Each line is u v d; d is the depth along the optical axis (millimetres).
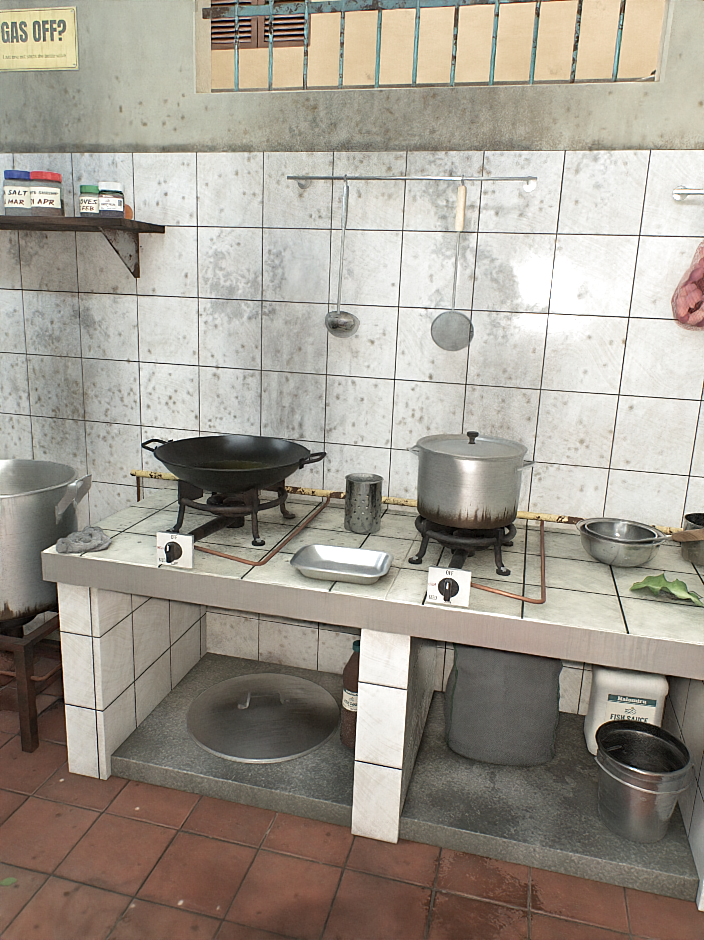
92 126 2094
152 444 2279
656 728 1726
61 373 2301
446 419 2031
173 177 2069
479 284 1927
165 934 1424
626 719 1750
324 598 1542
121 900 1497
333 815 1726
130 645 1904
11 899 1489
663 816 1607
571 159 1806
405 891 1548
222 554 1620
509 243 1886
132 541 1781
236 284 2094
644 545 1674
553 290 1885
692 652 1374
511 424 1989
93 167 2121
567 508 2003
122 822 1711
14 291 2278
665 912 1521
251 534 1865
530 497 2021
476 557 1766
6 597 1943
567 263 1862
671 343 1844
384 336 2021
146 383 2236
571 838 1634
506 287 1911
